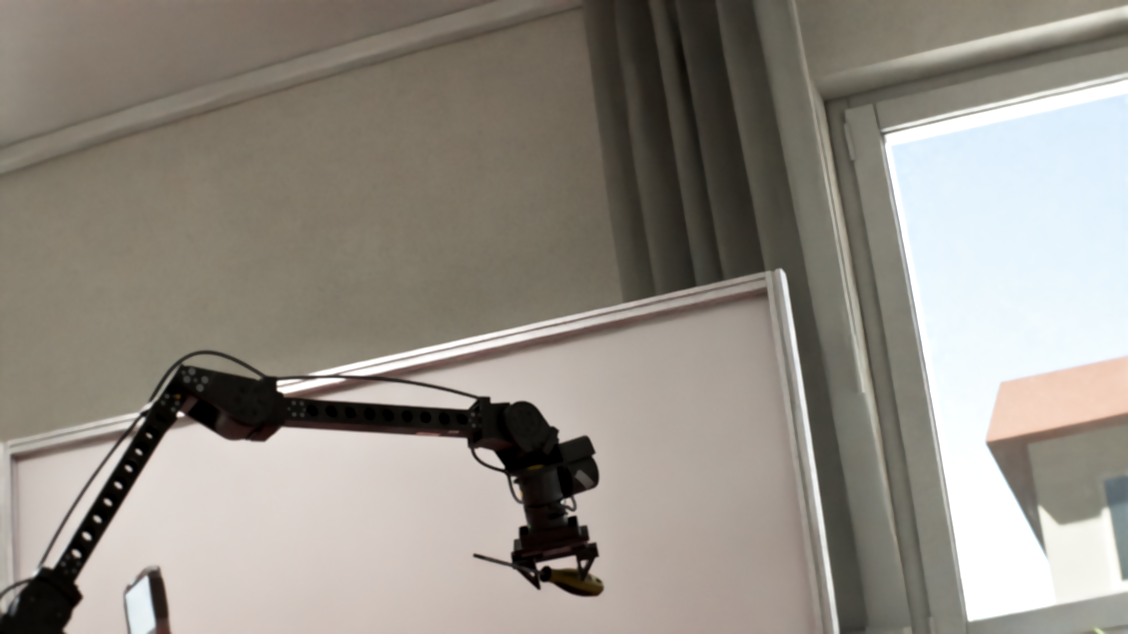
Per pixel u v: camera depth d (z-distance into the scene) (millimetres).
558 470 2473
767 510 3078
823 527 3035
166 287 4272
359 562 3318
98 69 4220
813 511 3018
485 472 3284
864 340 3747
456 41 4201
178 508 3492
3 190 4552
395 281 4058
